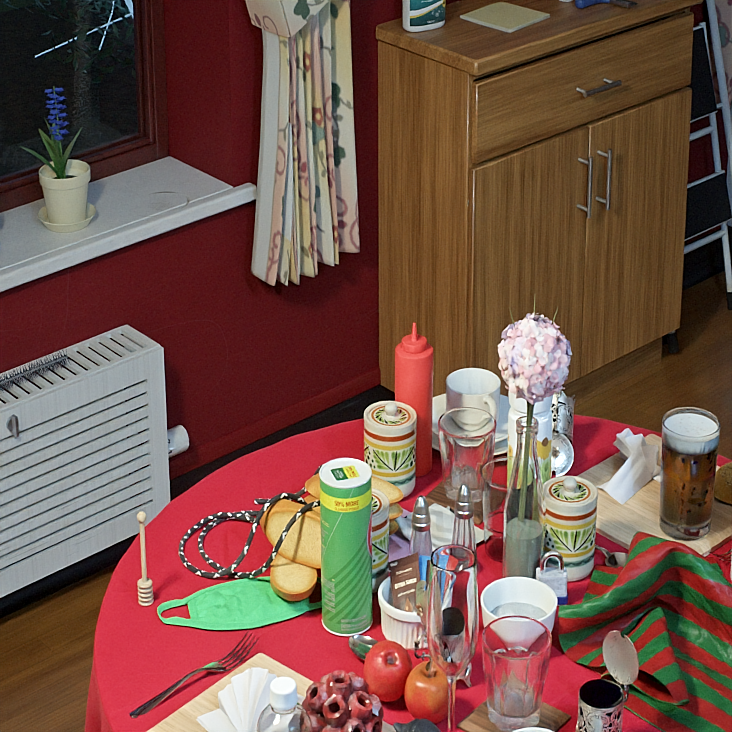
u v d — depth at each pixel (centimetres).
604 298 454.8
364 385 450.4
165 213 395.1
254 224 414.9
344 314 441.2
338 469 233.4
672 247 468.8
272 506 247.1
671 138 457.3
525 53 411.1
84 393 376.5
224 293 413.9
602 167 441.7
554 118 425.5
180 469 416.7
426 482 269.7
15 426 364.0
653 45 443.5
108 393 380.7
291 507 244.3
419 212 428.5
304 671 230.5
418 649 234.1
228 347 418.8
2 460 366.5
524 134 419.8
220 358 418.0
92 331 391.4
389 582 238.7
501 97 411.6
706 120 519.6
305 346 435.1
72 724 358.3
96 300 390.1
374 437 261.5
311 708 213.4
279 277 407.2
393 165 431.8
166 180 411.3
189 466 418.3
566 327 447.5
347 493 229.7
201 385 416.1
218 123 406.8
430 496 264.6
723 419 461.4
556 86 423.2
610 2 437.1
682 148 461.4
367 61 425.8
